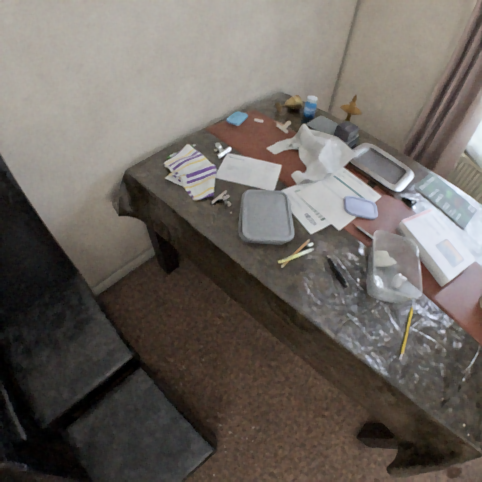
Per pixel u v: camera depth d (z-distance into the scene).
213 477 1.006
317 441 1.118
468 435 0.526
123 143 1.044
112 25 0.700
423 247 0.833
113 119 0.941
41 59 0.618
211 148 1.139
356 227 0.920
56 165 0.879
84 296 0.983
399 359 0.659
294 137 1.222
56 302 0.952
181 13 0.827
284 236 0.859
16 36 0.523
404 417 0.666
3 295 0.808
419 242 0.844
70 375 0.804
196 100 1.169
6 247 0.743
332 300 0.763
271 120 1.308
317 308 0.744
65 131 0.828
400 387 0.614
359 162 1.123
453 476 0.965
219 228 0.887
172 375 1.273
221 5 0.905
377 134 1.954
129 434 0.752
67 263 0.987
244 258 0.825
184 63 0.993
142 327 1.405
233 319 1.470
